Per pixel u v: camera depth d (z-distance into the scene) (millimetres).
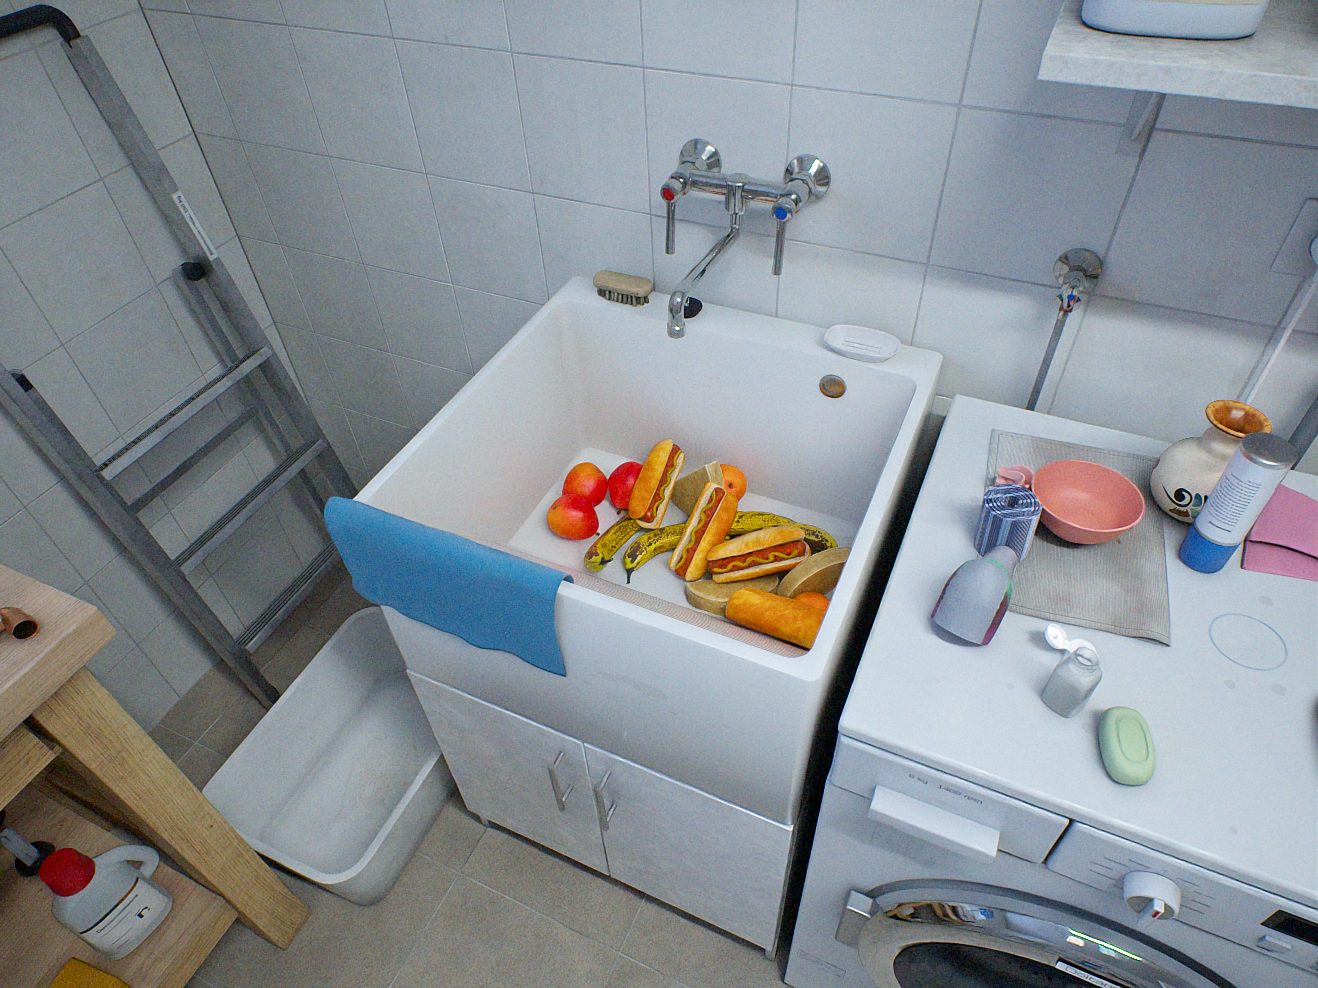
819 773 1167
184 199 1443
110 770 1045
